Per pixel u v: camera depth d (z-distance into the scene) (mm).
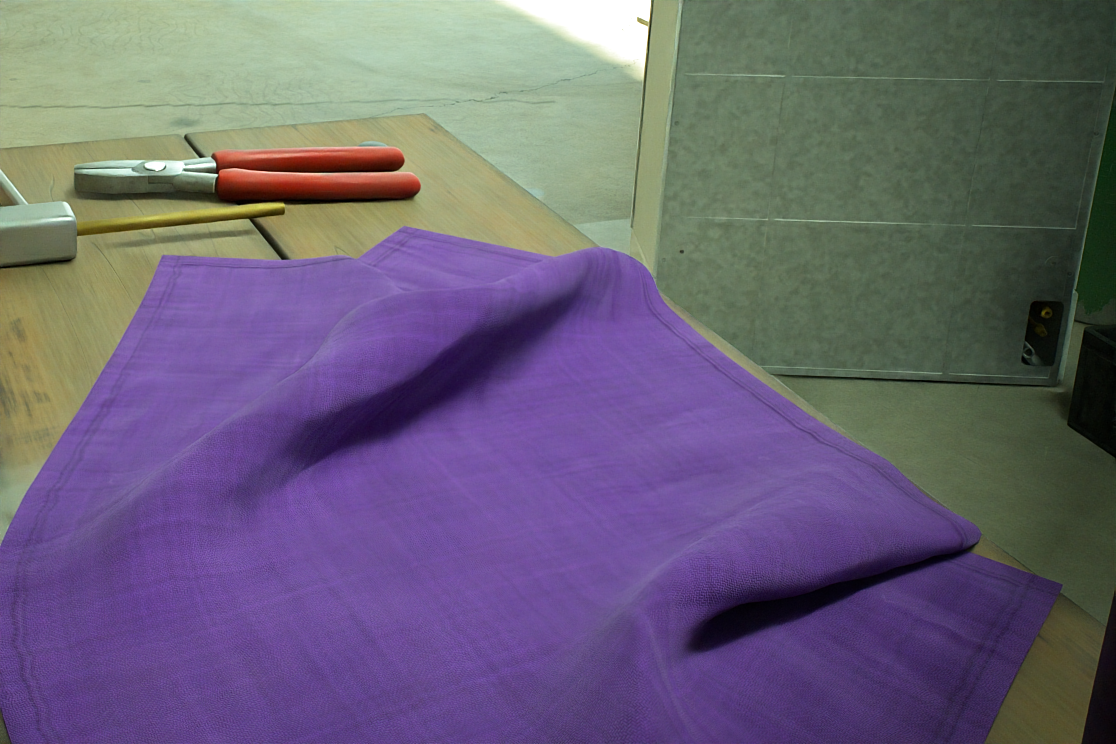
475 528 518
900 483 551
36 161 854
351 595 481
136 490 505
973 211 2388
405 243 752
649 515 530
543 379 622
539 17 4628
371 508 527
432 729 427
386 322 563
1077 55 2313
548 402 605
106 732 423
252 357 634
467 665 452
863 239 2408
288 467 528
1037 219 2394
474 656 456
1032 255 2412
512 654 457
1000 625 484
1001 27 2299
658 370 633
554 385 618
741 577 459
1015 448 2298
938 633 479
